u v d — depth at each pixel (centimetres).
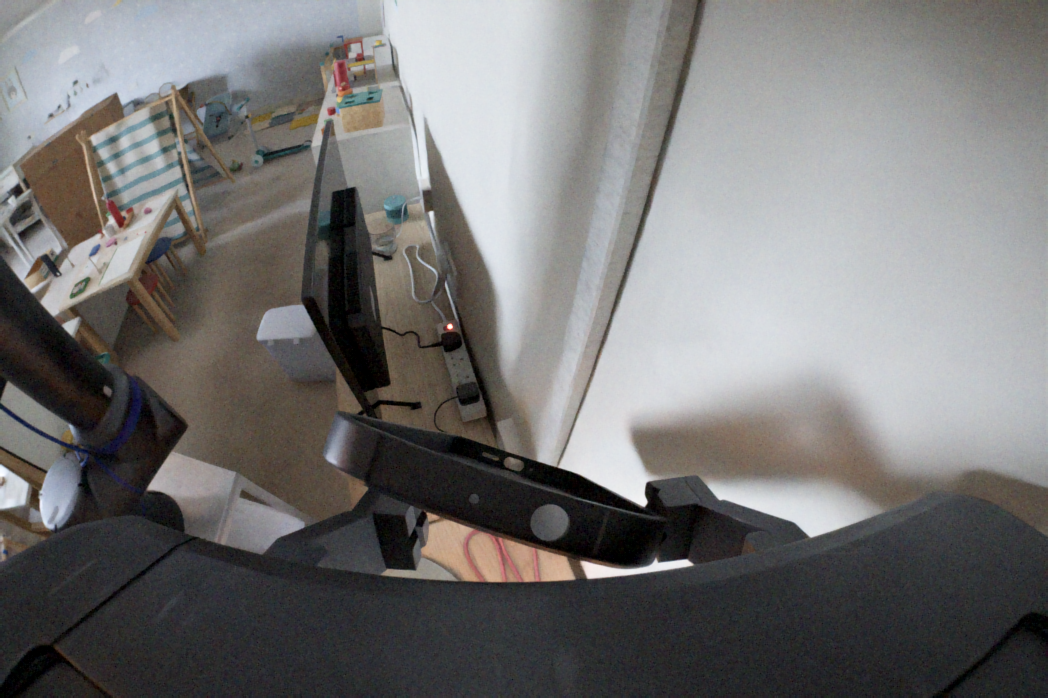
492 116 37.4
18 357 19.8
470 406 90.7
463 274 85.2
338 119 129.8
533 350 44.4
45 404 25.8
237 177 248.3
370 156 126.6
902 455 7.9
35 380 23.0
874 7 5.0
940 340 6.5
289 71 323.6
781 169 10.2
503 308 54.2
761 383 13.5
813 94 8.1
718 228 13.8
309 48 314.0
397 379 97.2
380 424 10.9
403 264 123.8
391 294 115.2
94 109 150.5
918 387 7.3
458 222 75.3
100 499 36.4
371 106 115.8
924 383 7.1
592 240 20.9
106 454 37.8
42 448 55.7
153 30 201.4
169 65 241.5
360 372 71.4
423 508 7.4
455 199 72.6
